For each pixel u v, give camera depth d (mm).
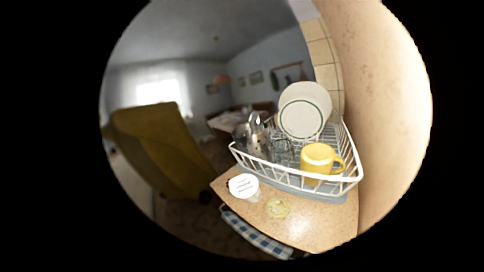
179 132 661
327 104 327
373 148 99
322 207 87
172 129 577
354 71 183
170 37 631
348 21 91
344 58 231
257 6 655
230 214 135
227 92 2720
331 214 63
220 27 942
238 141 194
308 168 129
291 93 420
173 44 811
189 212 325
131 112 199
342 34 159
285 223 73
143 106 300
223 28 991
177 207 324
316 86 340
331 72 351
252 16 858
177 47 941
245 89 2488
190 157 688
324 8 153
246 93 2519
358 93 187
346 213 50
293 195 139
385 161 54
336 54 300
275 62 1730
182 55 1255
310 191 122
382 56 55
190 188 460
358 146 174
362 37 81
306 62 1401
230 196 151
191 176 567
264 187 178
